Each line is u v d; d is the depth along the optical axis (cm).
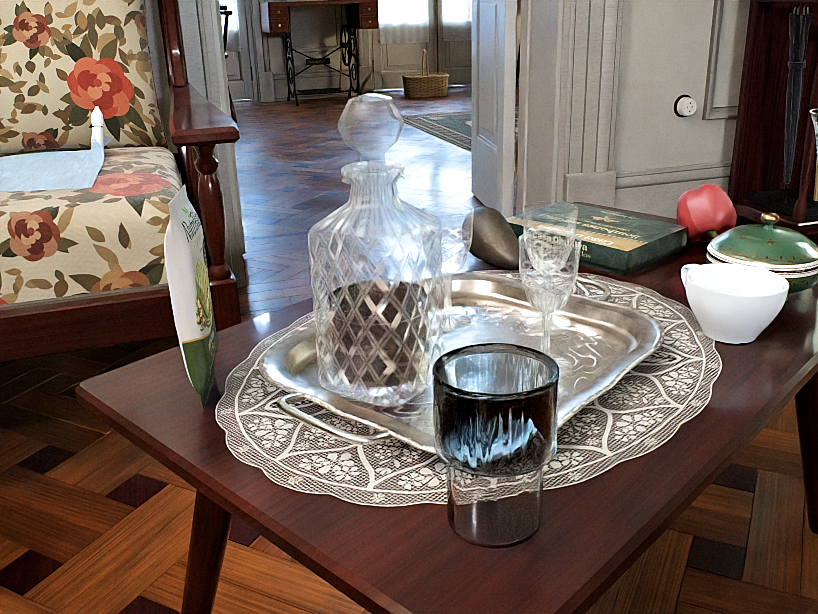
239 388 72.9
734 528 119.4
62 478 137.0
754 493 127.8
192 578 82.4
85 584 111.6
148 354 184.6
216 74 203.4
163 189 135.0
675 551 115.0
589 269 101.1
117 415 69.0
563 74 234.9
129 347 188.7
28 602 108.3
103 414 70.5
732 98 258.5
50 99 164.6
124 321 127.8
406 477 58.6
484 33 280.3
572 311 85.7
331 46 632.4
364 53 641.6
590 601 47.8
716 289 83.8
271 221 291.4
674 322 84.5
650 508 54.4
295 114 556.3
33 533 122.7
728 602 104.9
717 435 62.9
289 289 223.2
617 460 60.1
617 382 67.9
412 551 50.9
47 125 166.9
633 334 79.7
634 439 62.8
